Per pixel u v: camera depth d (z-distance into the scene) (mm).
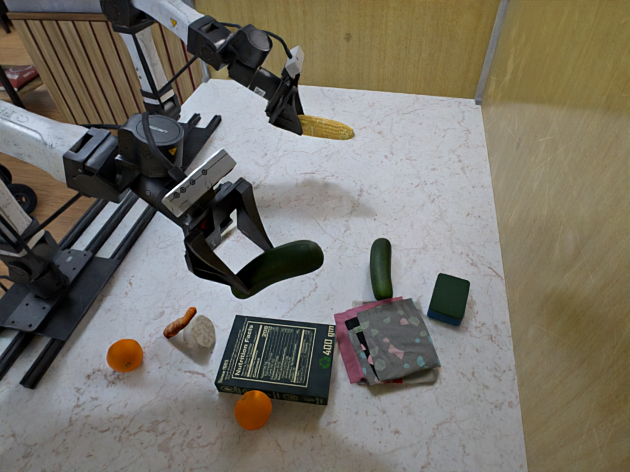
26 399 678
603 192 489
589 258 502
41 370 701
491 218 961
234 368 677
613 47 506
